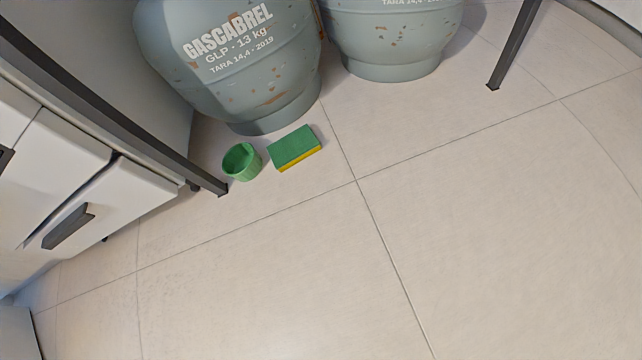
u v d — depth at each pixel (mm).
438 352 248
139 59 289
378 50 379
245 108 352
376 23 323
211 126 523
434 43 364
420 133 408
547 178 327
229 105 335
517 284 266
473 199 336
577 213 289
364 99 470
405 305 285
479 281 280
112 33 220
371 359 257
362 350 265
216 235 377
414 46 361
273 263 339
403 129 418
